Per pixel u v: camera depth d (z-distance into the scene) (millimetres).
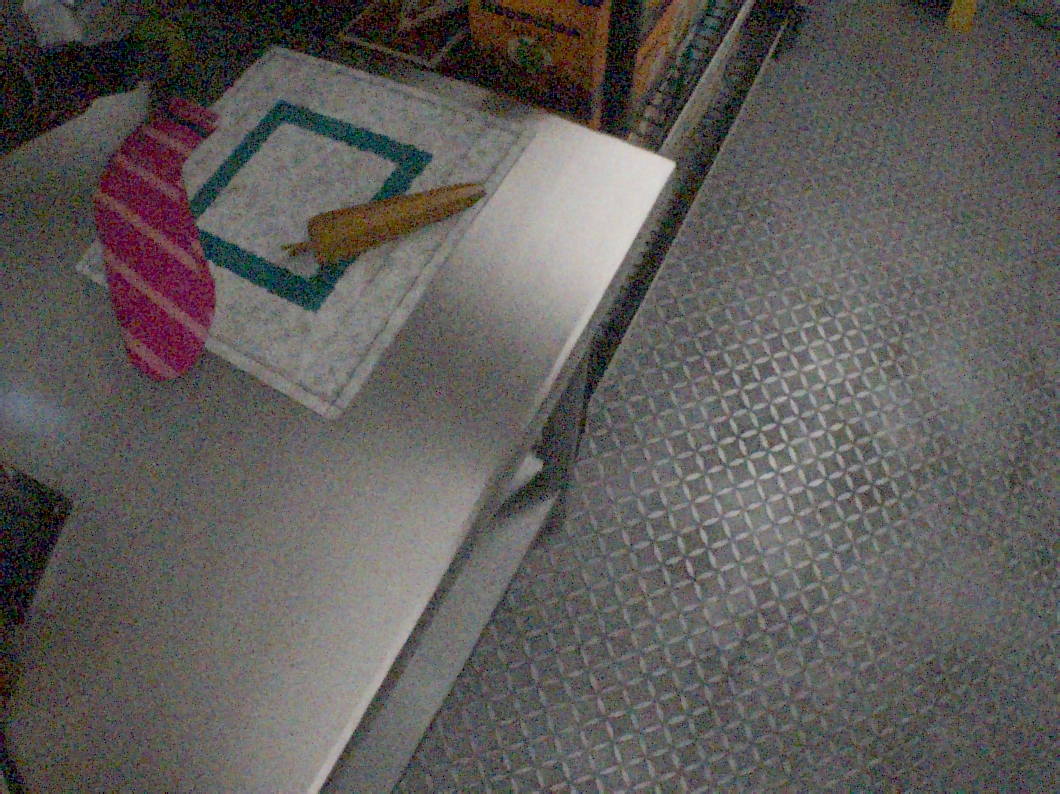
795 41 1842
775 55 1812
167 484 438
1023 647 1183
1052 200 1652
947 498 1319
